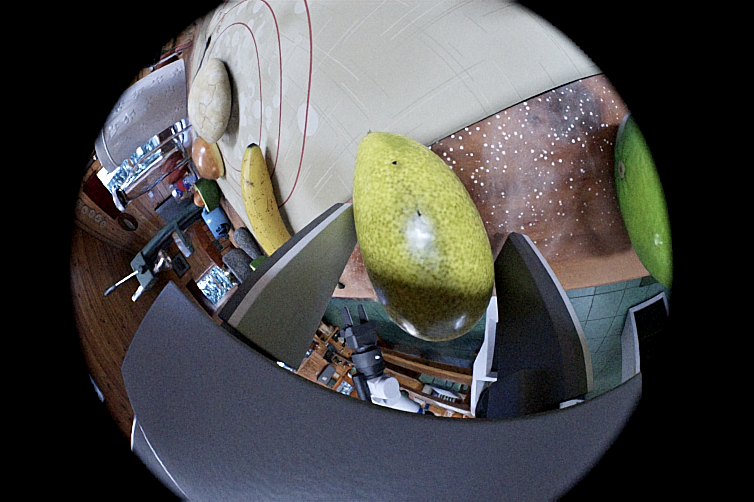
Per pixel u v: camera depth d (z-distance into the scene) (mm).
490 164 56
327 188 118
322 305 60
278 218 163
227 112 90
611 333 453
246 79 69
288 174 130
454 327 54
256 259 249
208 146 151
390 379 423
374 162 51
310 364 4652
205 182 242
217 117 86
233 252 380
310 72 56
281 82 66
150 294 1562
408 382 4696
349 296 234
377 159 51
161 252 346
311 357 4734
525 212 58
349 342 472
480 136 50
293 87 67
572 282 56
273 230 161
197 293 2990
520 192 55
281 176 137
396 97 55
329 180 112
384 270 56
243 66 58
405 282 52
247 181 117
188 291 2885
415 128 62
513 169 51
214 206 284
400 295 55
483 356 356
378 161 50
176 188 335
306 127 87
